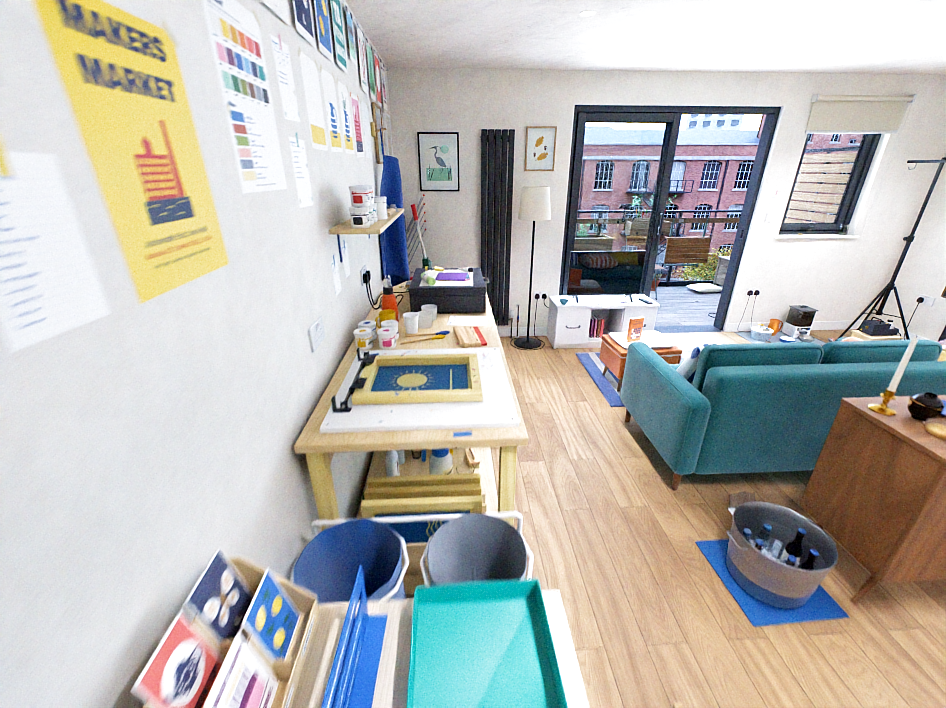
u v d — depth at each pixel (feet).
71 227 1.808
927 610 5.608
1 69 1.545
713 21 7.728
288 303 4.157
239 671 2.194
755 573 5.596
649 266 14.116
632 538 6.677
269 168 3.793
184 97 2.601
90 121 1.918
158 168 2.354
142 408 2.193
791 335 14.558
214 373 2.853
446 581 4.342
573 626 5.396
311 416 4.511
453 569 4.350
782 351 7.094
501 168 12.219
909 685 4.797
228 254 3.068
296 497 4.246
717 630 5.355
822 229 14.157
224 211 3.028
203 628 2.282
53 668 1.687
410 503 4.952
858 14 7.389
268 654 2.437
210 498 2.774
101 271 1.958
